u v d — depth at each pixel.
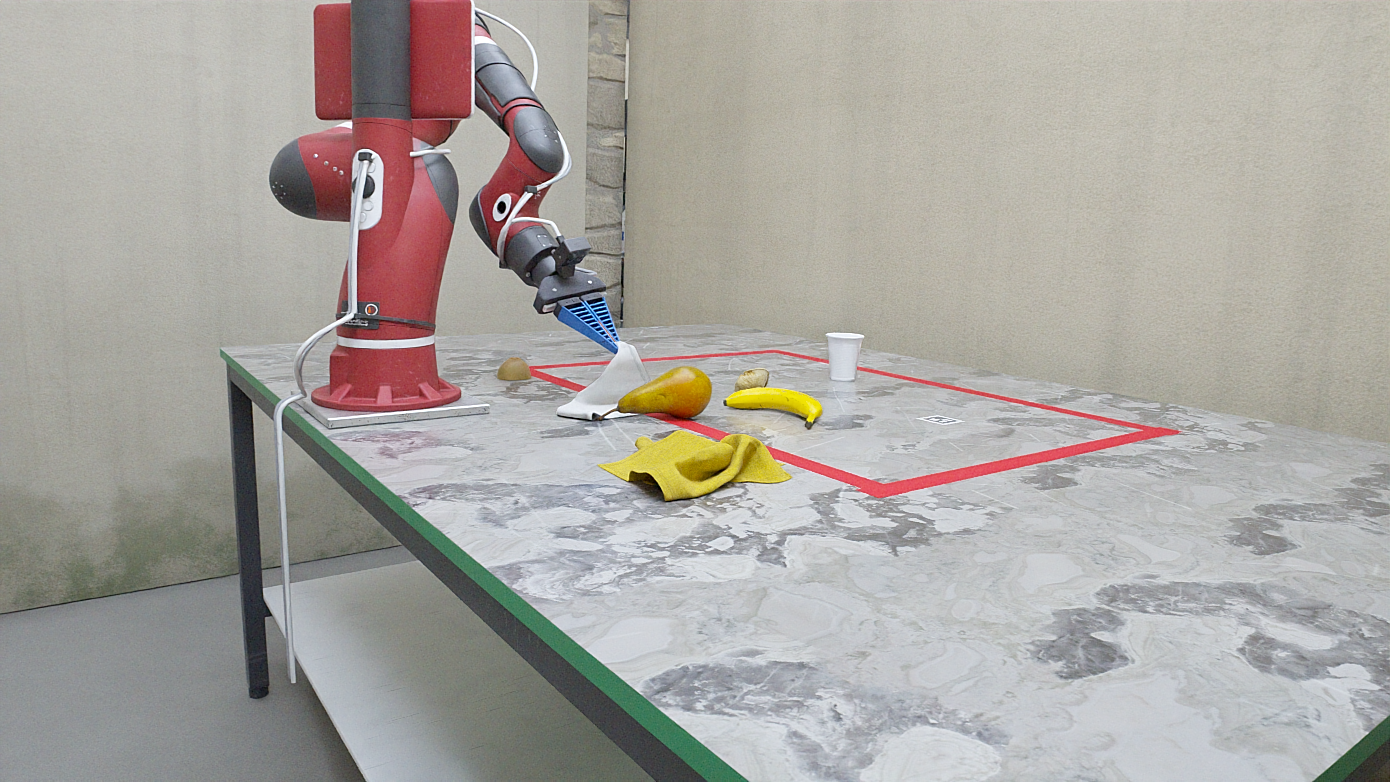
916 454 1.147
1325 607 0.694
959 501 0.951
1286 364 1.529
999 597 0.702
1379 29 1.375
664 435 1.205
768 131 2.559
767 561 0.764
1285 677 0.579
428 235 1.268
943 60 2.059
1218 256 1.608
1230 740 0.504
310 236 2.593
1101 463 1.129
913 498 0.957
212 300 2.467
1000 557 0.789
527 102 1.434
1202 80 1.604
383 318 1.239
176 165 2.363
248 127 2.451
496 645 1.742
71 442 2.318
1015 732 0.510
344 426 1.185
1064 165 1.839
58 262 2.241
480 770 1.340
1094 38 1.763
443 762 1.356
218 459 2.540
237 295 2.503
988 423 1.348
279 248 2.549
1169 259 1.680
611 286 3.213
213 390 2.504
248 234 2.495
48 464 2.295
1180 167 1.650
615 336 1.349
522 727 1.461
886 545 0.812
